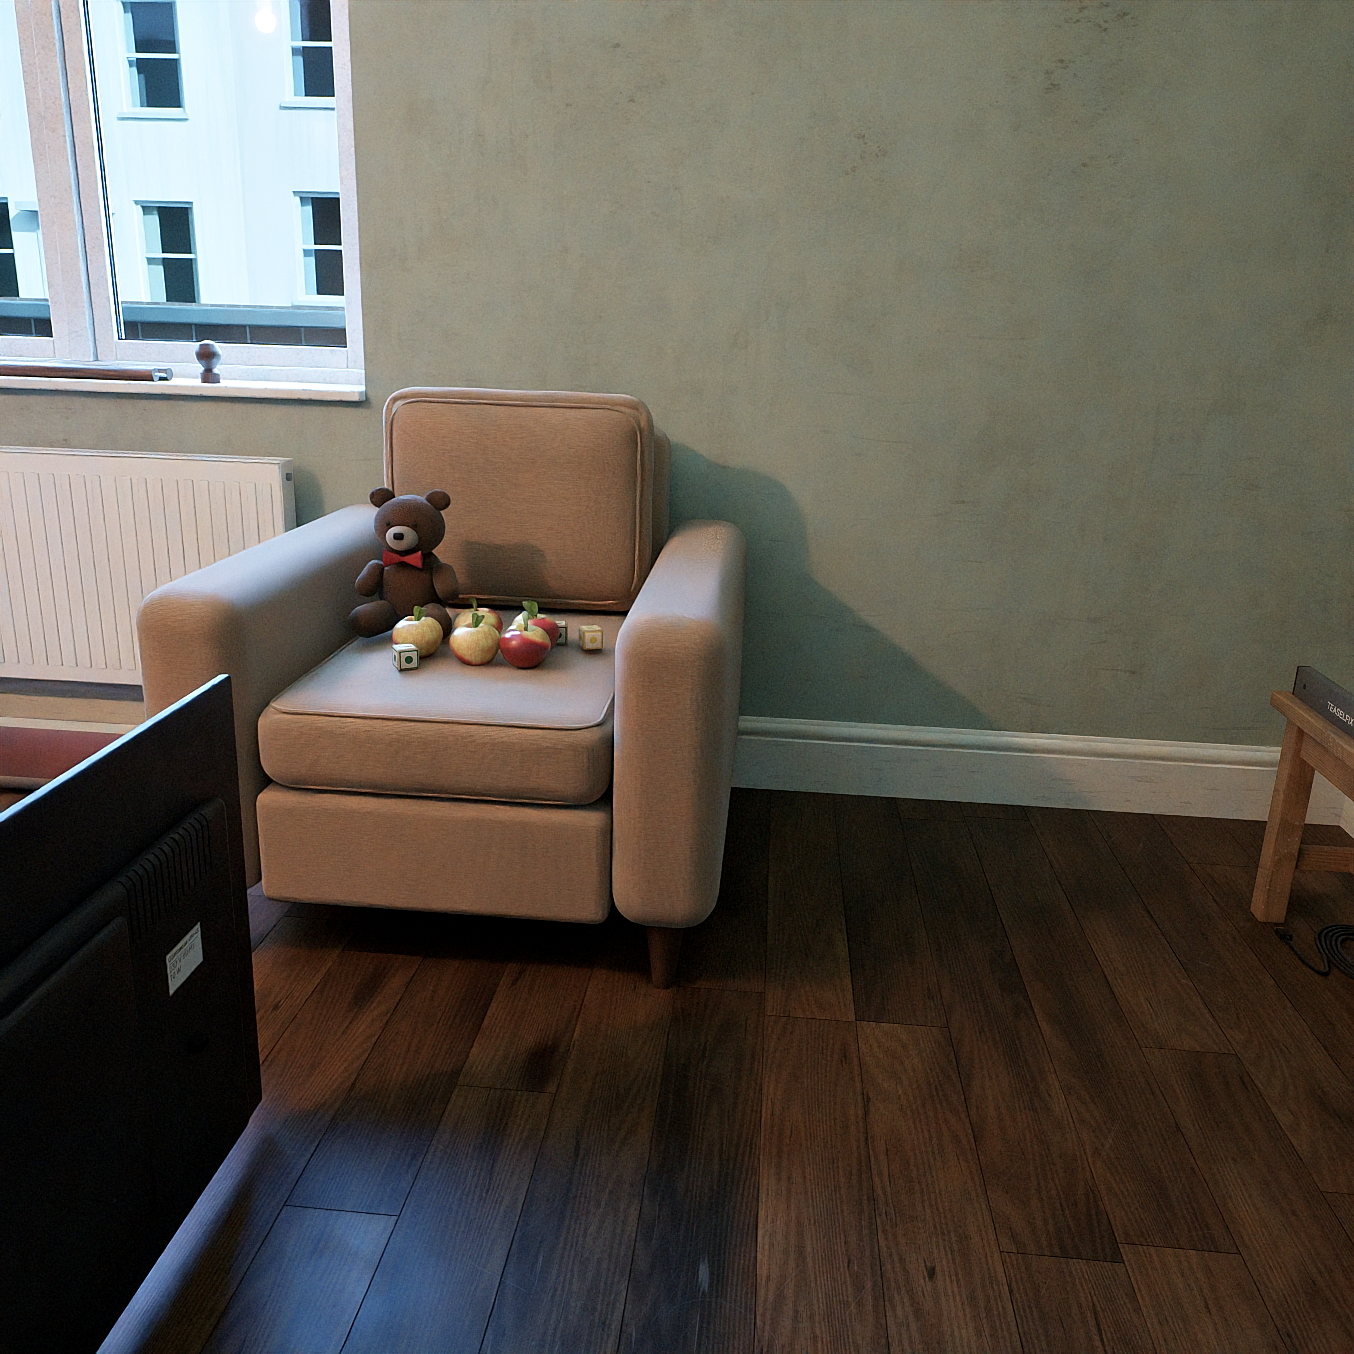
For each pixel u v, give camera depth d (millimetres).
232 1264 1264
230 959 1302
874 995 1807
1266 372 2261
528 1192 1381
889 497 2396
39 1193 947
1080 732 2502
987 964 1905
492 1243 1304
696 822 1653
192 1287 1233
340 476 2489
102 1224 1046
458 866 1726
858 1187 1406
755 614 2493
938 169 2211
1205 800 2501
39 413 2510
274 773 1708
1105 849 2340
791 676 2525
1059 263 2239
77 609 2527
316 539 2039
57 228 2541
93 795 1056
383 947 1898
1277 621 2396
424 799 1723
